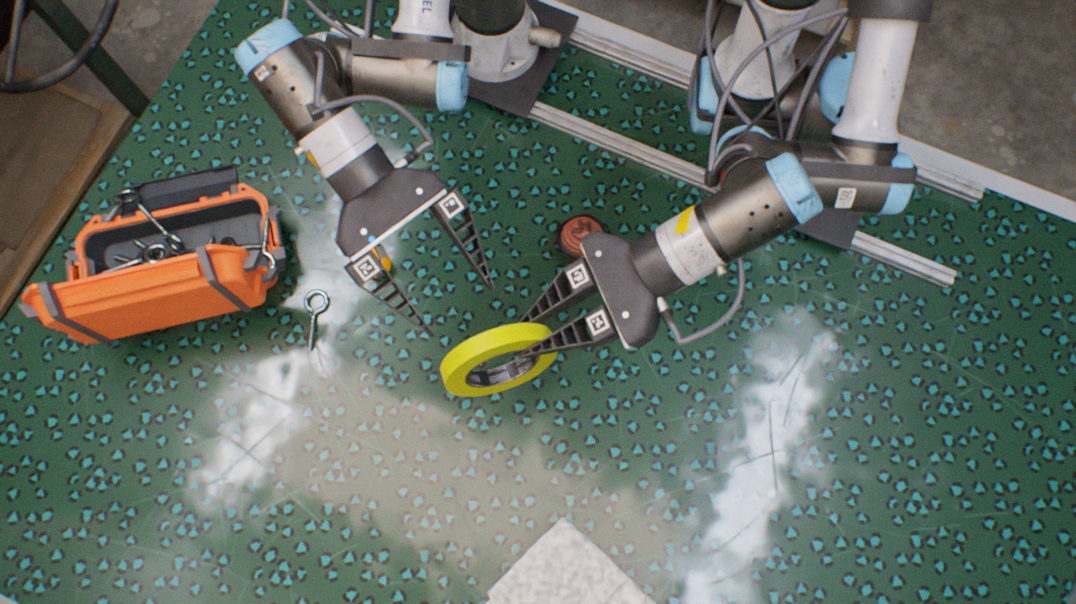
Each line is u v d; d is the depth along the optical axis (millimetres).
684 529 1008
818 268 1104
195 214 1102
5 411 1060
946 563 993
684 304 1092
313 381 1067
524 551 1003
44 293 899
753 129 827
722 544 1003
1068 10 2272
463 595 989
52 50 2270
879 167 780
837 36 787
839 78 925
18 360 1079
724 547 1001
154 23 2292
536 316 839
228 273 934
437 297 1098
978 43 2245
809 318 1084
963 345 1071
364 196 795
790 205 713
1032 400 1050
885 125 777
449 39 832
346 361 1074
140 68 2250
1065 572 989
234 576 998
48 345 1085
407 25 814
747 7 828
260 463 1037
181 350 1081
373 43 819
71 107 1883
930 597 982
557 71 1197
